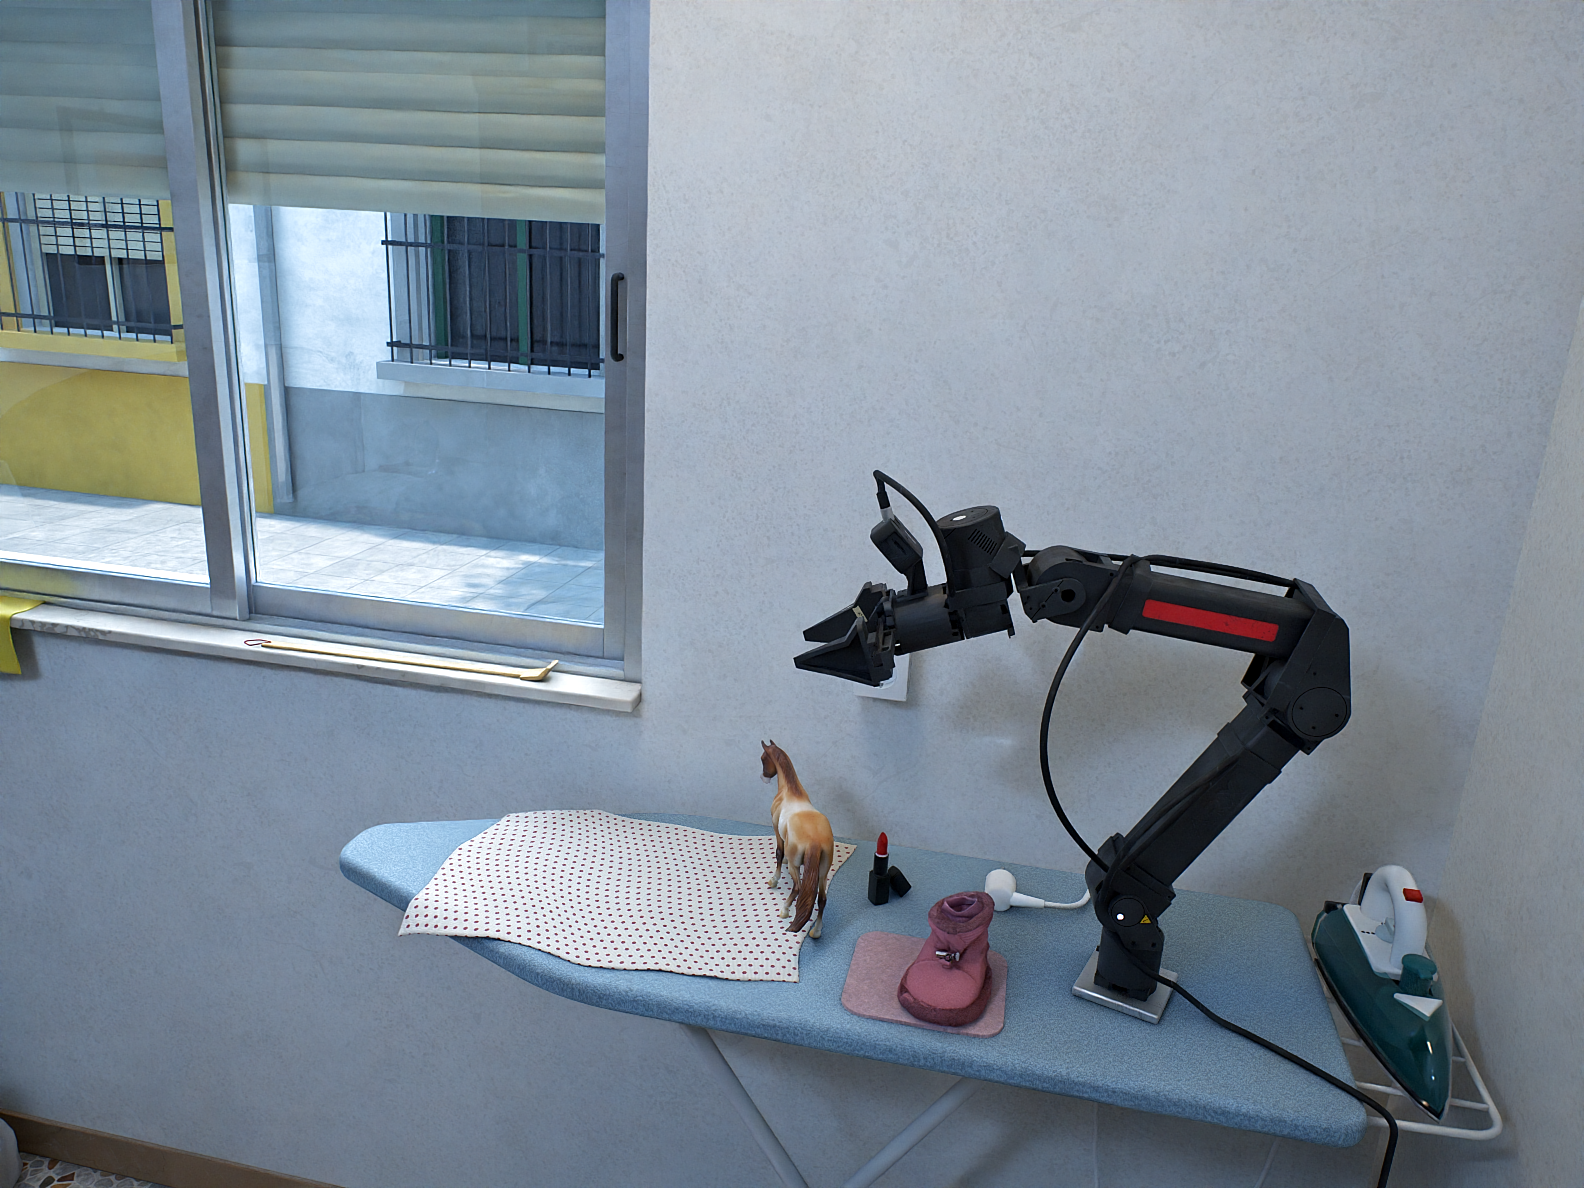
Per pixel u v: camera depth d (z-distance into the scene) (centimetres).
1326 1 115.6
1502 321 120.0
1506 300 119.4
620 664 160.0
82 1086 196.9
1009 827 147.4
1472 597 128.0
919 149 127.5
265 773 170.3
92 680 172.4
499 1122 179.3
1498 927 120.7
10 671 170.6
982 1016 113.5
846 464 139.0
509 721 158.9
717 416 140.7
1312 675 104.2
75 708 174.5
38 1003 193.6
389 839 140.5
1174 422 129.7
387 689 161.7
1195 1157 154.9
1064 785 144.3
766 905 130.8
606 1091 173.1
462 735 161.2
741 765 153.2
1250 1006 117.9
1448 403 123.2
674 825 147.1
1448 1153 126.7
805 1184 136.8
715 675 150.4
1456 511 126.0
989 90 124.3
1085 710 141.1
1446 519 126.4
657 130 132.9
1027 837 147.3
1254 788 109.4
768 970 119.2
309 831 171.5
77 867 183.3
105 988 189.4
